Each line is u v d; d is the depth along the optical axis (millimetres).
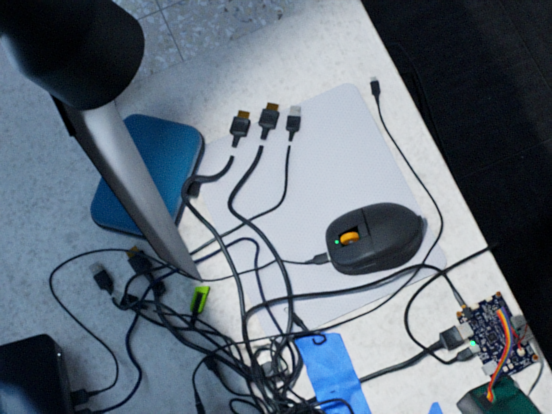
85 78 785
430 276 1483
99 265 1524
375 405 1439
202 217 1505
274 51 1603
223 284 1506
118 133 930
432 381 1441
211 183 1549
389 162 1533
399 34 2425
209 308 1498
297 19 1615
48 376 1443
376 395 1442
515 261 2250
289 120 1557
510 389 1403
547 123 2332
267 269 1504
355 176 1532
